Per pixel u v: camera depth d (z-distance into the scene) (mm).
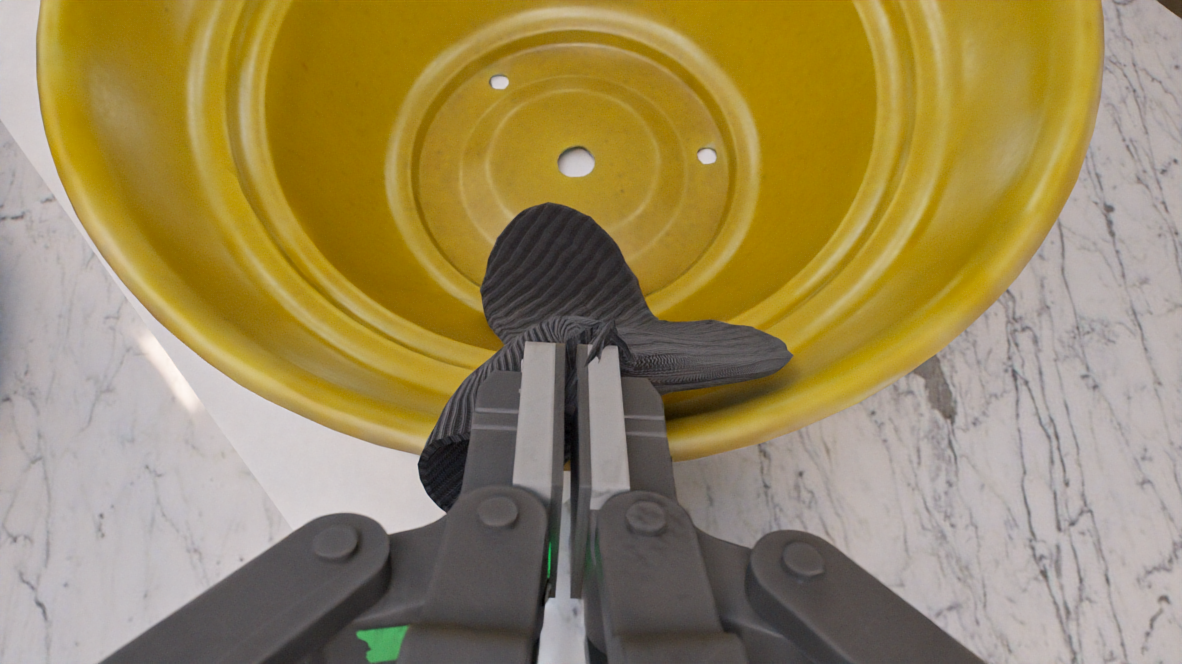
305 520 319
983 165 251
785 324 255
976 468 324
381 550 93
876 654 86
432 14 367
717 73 373
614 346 135
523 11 384
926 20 294
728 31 365
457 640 78
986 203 237
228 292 236
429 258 343
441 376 250
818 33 331
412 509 320
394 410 201
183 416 334
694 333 229
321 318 256
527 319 320
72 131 227
